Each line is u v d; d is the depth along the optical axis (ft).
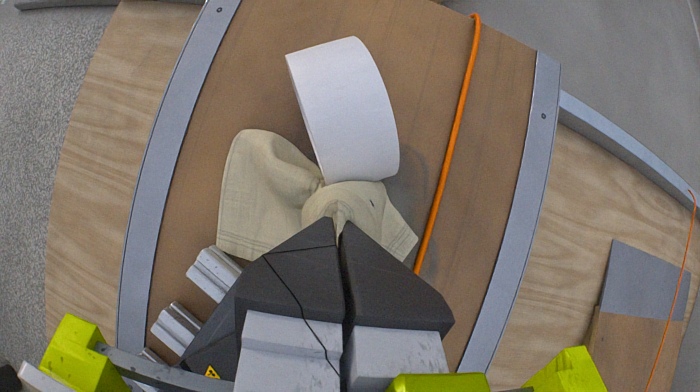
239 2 0.880
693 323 2.132
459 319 0.966
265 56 0.900
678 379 1.993
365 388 0.214
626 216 1.994
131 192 1.607
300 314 0.232
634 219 2.009
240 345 0.254
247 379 0.189
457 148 0.964
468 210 0.968
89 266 1.562
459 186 0.965
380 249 0.359
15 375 2.509
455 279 0.964
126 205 1.602
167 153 0.858
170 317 0.764
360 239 0.374
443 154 0.959
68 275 1.535
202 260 0.776
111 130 1.585
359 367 0.209
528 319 1.881
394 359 0.221
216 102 0.884
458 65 0.967
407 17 0.949
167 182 0.858
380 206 0.641
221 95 0.886
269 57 0.901
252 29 0.894
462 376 0.198
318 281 0.264
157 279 0.861
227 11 0.874
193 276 0.772
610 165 1.969
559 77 1.007
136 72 1.601
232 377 0.734
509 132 0.986
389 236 0.926
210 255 0.782
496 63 0.983
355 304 0.249
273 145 0.801
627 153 1.832
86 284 1.556
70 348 0.171
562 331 1.920
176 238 0.870
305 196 0.749
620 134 1.765
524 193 0.981
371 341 0.231
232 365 0.734
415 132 0.949
